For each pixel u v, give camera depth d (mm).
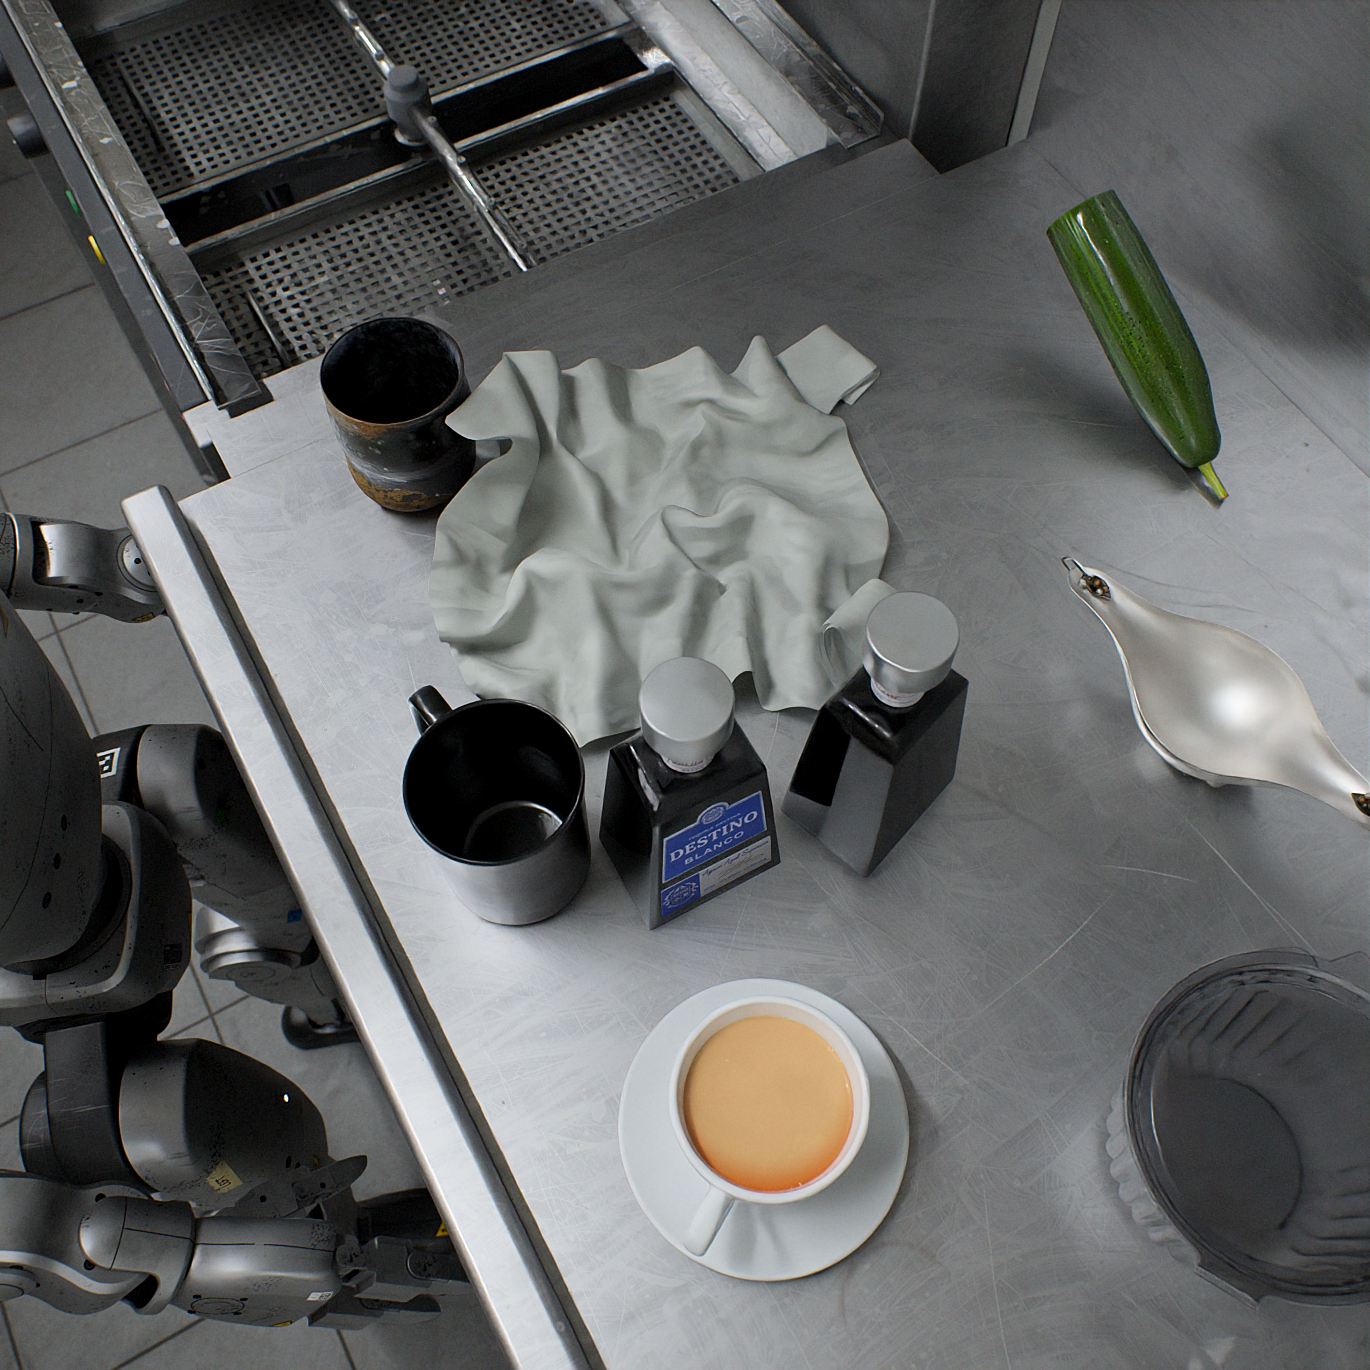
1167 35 811
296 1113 950
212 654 743
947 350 879
